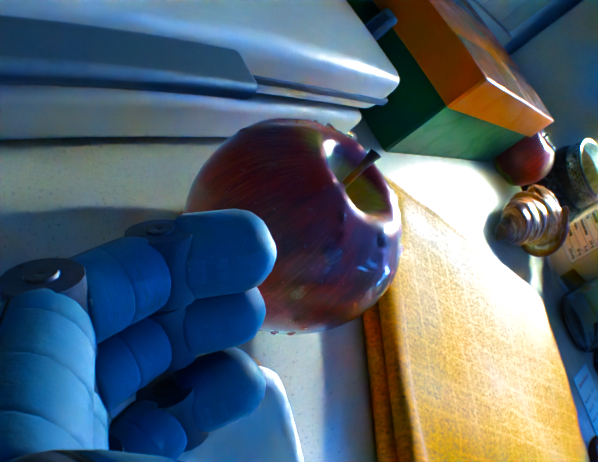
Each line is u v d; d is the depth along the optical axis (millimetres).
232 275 85
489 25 815
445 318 282
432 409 227
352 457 198
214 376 96
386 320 239
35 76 108
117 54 128
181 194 209
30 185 159
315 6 240
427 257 304
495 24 822
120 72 127
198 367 97
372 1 364
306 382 203
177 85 145
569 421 344
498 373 297
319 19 232
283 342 206
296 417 190
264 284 153
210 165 166
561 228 489
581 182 584
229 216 87
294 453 118
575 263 534
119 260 72
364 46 257
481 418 252
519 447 266
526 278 469
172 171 212
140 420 86
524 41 1035
